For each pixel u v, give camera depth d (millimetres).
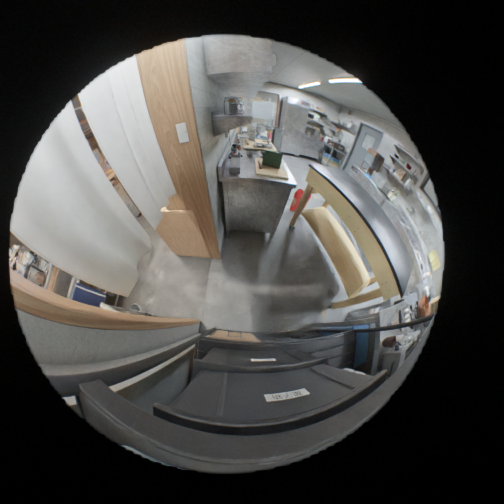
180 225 947
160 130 336
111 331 209
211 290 1254
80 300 559
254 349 492
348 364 342
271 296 1190
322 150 2419
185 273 1352
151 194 472
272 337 876
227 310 1154
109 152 200
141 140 297
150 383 189
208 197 690
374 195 1103
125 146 242
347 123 1233
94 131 112
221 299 1207
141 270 1391
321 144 2253
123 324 258
